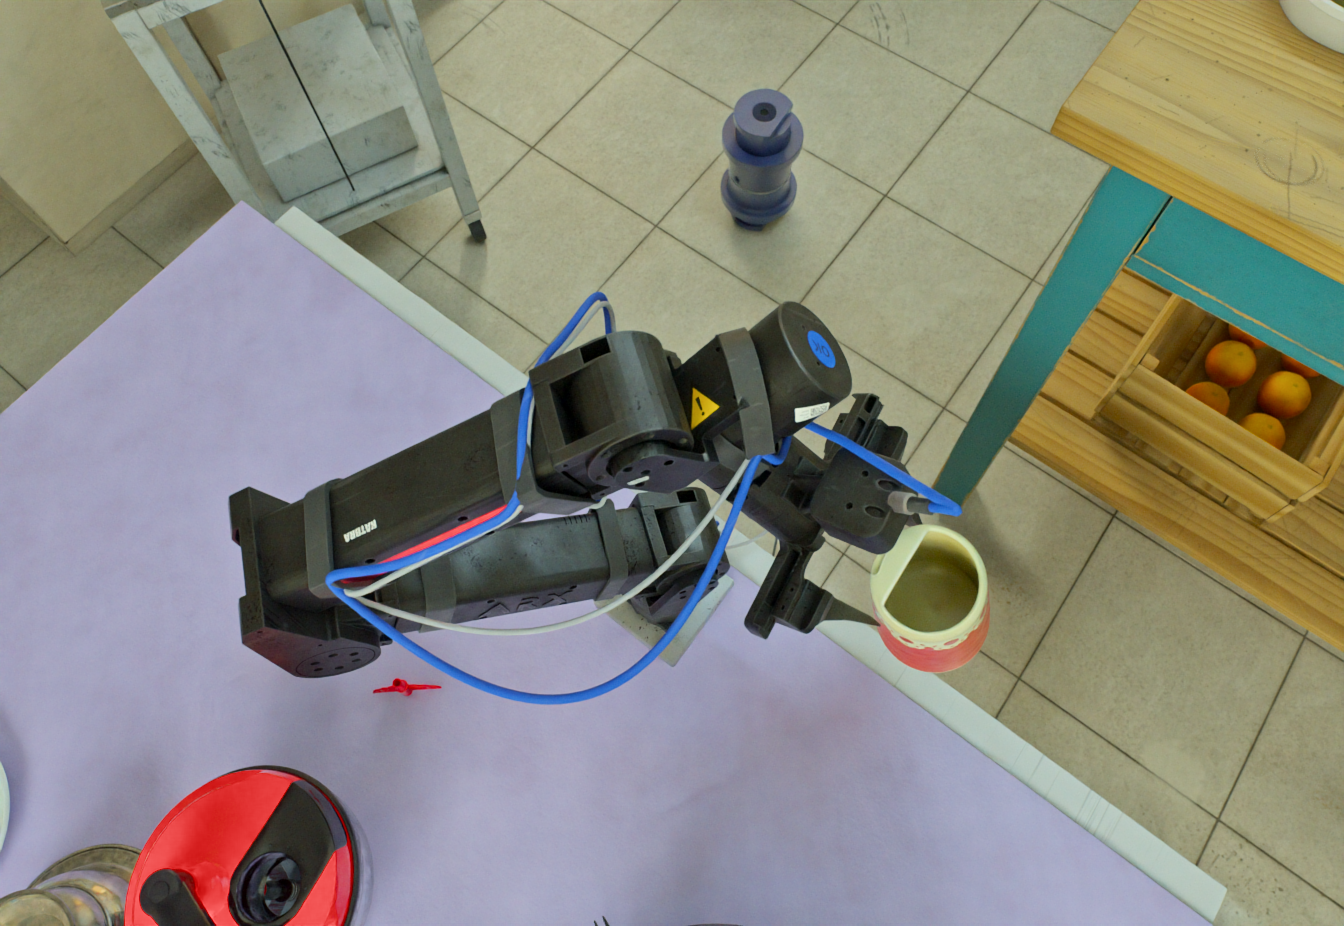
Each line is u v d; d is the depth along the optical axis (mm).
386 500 508
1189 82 874
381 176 1735
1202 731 1496
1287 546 1423
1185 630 1563
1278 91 866
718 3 2200
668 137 2038
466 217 1855
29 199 1739
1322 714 1500
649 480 501
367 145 1702
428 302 1881
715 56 2131
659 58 2134
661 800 751
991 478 1686
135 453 895
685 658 797
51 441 904
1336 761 1471
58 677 809
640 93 2093
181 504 872
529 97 2099
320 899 627
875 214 1935
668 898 722
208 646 815
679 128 2047
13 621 831
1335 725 1493
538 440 489
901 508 488
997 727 769
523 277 1899
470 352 933
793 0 2196
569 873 731
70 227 1835
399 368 924
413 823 750
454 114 2085
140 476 885
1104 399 1447
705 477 550
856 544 516
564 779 760
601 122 2061
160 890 596
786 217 1939
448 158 1713
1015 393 1297
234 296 966
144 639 820
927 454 1709
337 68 1713
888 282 1865
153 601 834
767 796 750
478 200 1984
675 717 778
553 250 1924
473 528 481
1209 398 1438
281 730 784
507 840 743
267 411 909
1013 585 1604
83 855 744
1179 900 710
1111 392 1425
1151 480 1460
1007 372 1274
